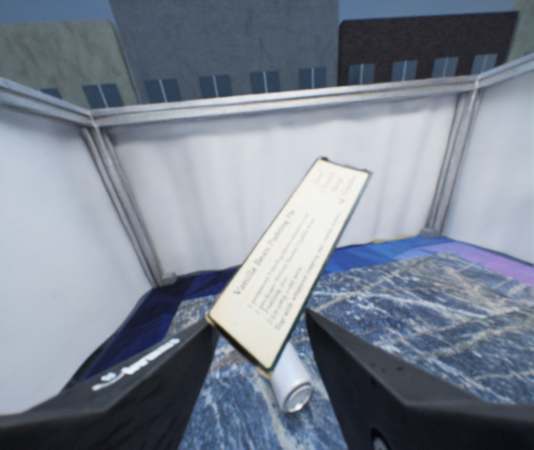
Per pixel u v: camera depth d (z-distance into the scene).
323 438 0.240
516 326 0.350
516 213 0.531
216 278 0.635
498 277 0.477
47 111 0.334
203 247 0.664
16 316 0.295
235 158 0.564
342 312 0.431
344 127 0.571
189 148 0.533
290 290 0.064
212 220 0.613
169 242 0.630
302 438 0.243
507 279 0.467
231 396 0.297
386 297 0.458
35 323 0.318
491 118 0.546
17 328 0.294
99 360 0.389
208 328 0.067
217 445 0.246
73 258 0.381
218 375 0.330
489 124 0.552
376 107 0.573
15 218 0.303
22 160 0.320
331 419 0.257
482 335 0.341
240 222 0.643
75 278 0.382
